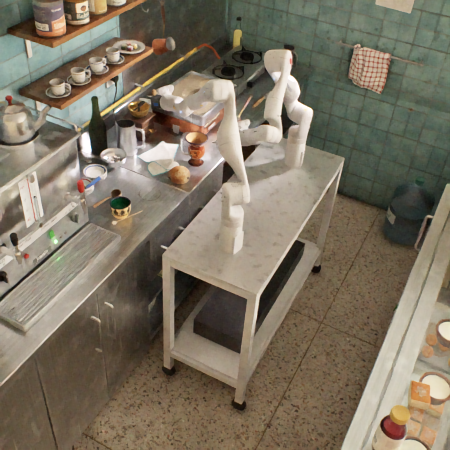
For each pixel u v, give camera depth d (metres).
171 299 2.578
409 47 3.398
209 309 2.888
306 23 3.619
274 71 2.443
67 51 2.554
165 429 2.726
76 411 2.416
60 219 2.237
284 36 3.740
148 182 2.701
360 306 3.394
